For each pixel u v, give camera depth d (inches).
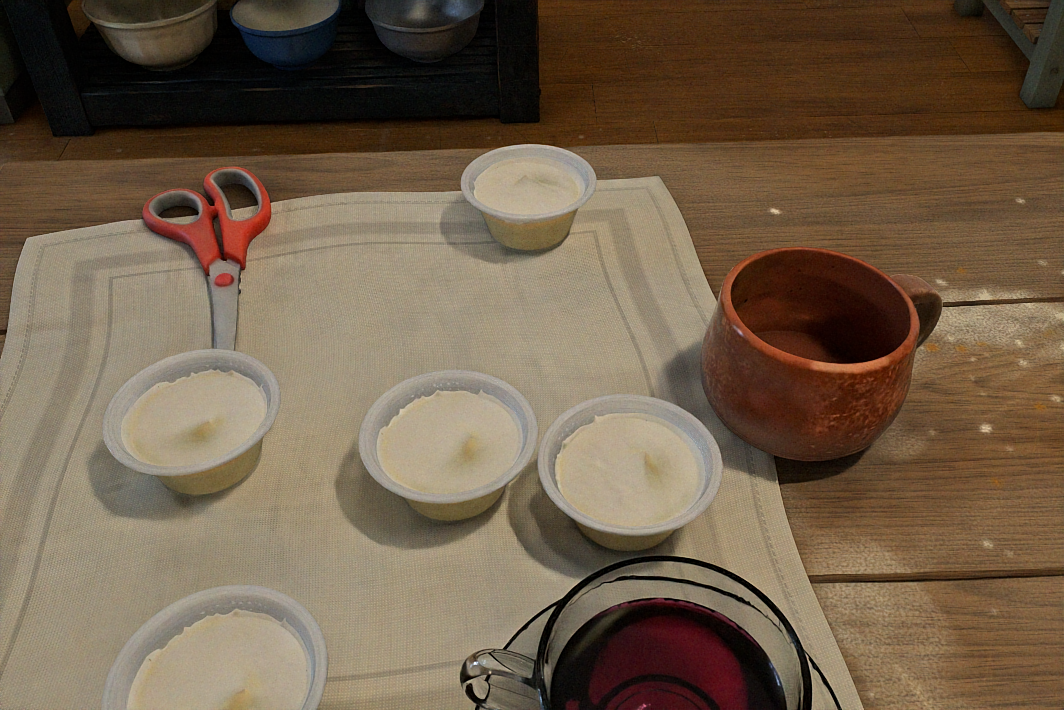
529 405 18.60
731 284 18.73
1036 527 18.21
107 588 17.60
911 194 25.76
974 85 92.60
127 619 17.14
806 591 17.26
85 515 18.76
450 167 27.05
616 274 23.59
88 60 90.90
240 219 24.69
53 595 17.51
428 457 18.13
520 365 21.44
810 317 20.75
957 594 17.23
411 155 27.52
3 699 16.11
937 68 95.02
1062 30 84.46
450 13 92.32
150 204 25.21
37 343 22.19
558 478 17.79
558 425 18.20
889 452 19.55
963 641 16.58
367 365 21.52
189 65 89.86
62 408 20.77
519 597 17.31
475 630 16.86
